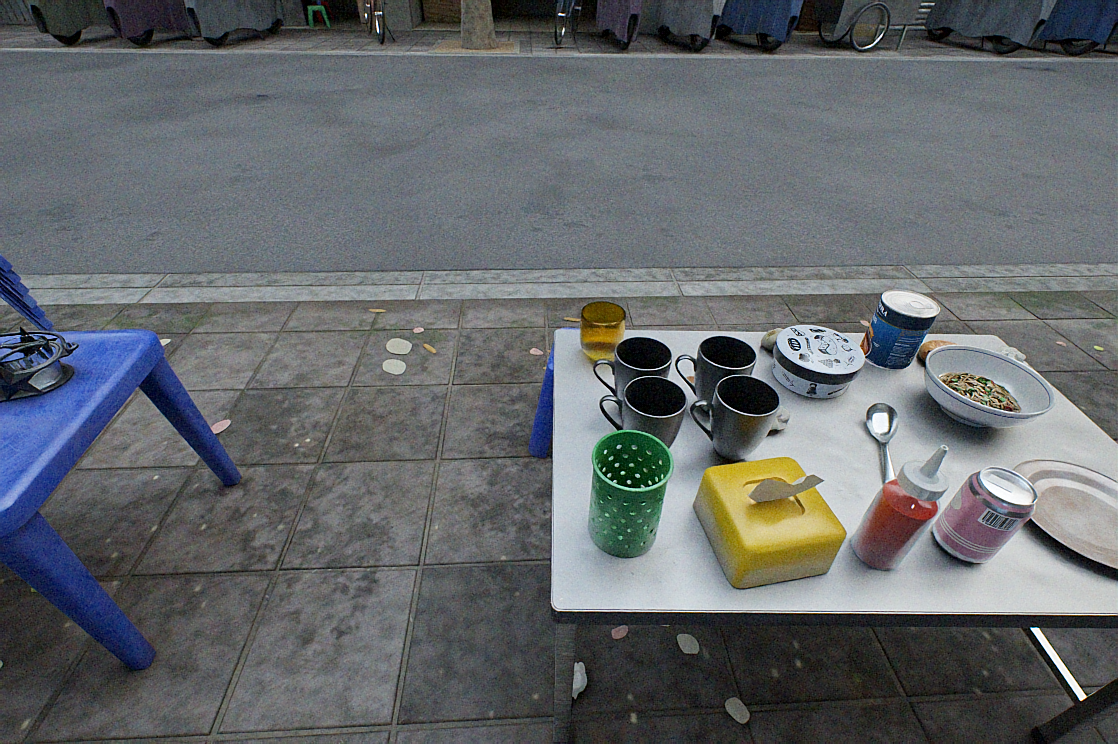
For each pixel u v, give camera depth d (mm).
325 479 1318
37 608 1055
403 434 1443
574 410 850
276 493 1282
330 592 1091
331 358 1699
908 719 926
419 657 994
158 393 1070
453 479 1325
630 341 820
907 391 899
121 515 1227
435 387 1597
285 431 1444
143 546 1166
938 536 658
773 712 932
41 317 1700
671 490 728
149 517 1224
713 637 1031
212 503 1256
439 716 918
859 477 751
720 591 615
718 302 2007
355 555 1157
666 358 806
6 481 748
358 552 1162
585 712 928
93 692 939
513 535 1202
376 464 1359
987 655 1013
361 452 1390
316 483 1308
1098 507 709
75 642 1006
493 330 1836
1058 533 665
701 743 894
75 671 965
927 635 1041
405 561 1148
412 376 1636
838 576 632
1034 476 741
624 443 643
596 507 620
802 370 856
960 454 789
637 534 617
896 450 793
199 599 1074
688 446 792
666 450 609
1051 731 879
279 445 1404
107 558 1139
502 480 1324
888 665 999
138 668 963
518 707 931
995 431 828
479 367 1675
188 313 1888
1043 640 910
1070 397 1607
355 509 1250
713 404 730
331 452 1389
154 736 890
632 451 651
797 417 845
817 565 615
